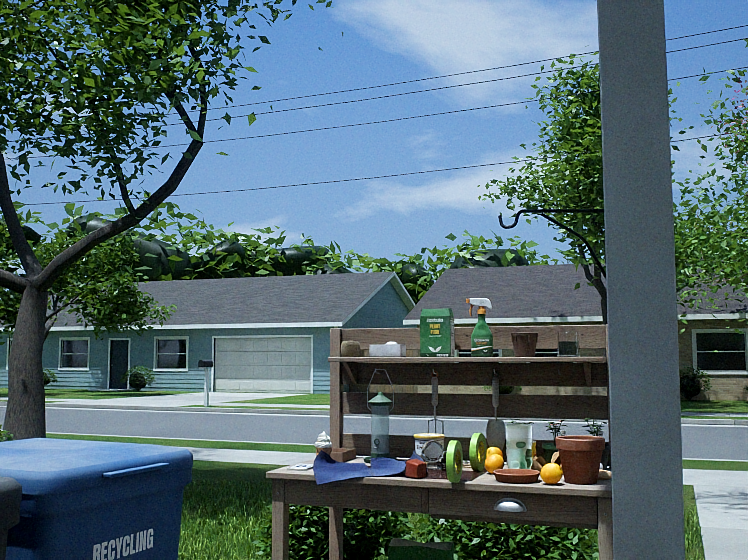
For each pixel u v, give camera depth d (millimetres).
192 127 8471
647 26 1699
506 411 3020
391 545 3037
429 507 2575
